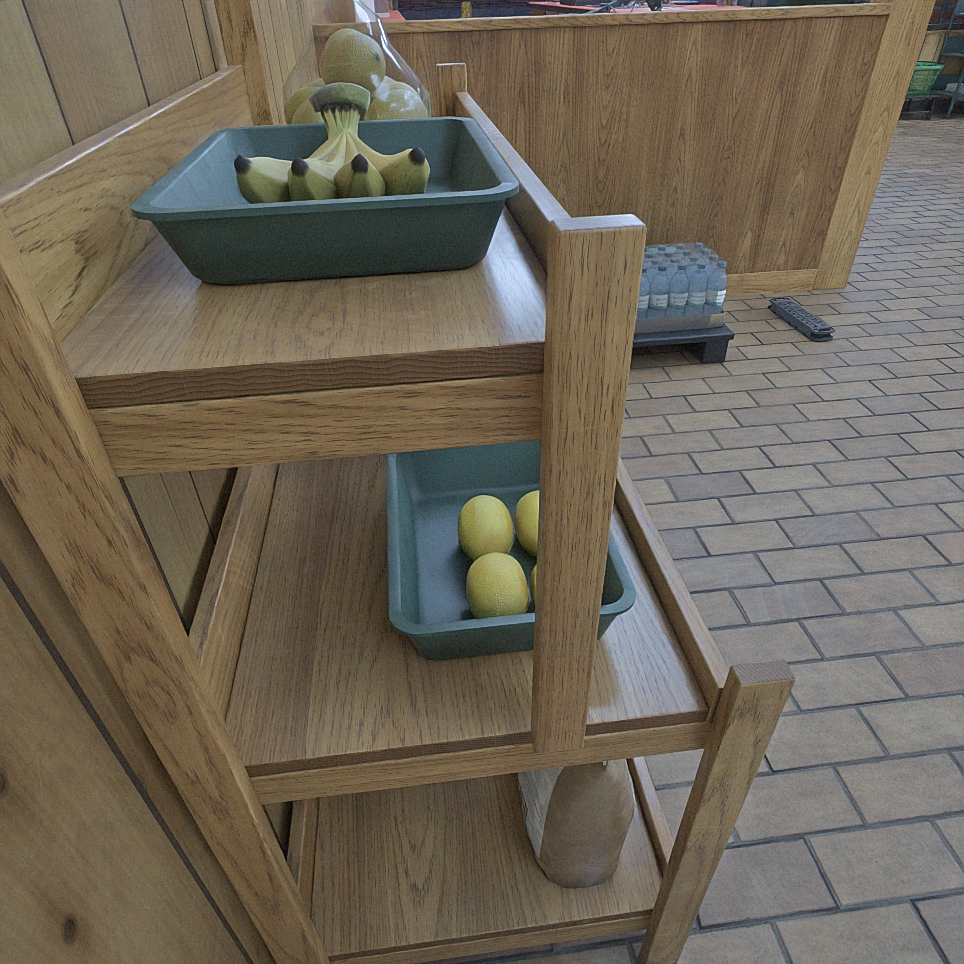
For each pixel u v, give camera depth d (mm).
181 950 506
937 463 1762
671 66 2206
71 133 452
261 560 710
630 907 795
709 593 1413
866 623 1336
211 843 545
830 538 1540
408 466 762
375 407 345
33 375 292
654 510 1638
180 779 486
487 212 389
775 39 2195
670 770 1099
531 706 513
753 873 970
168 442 343
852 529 1563
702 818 621
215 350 336
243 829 538
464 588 662
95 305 390
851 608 1369
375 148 591
